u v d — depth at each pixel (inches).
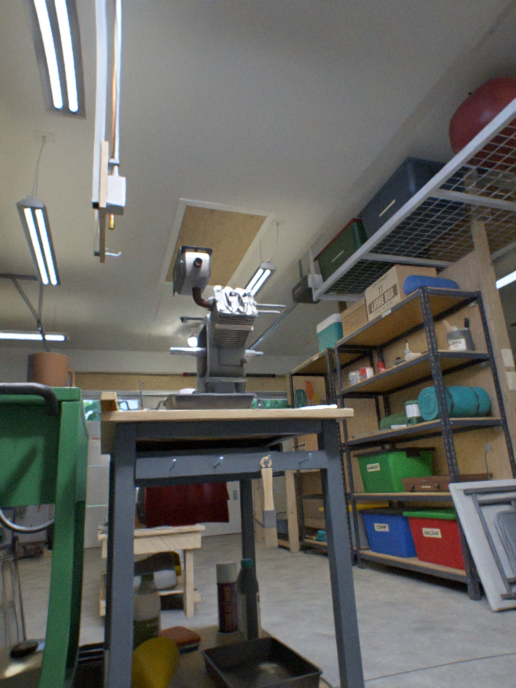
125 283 189.82
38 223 122.21
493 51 97.10
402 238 132.51
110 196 56.35
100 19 60.67
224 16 85.57
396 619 86.90
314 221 153.58
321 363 183.23
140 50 90.91
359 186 136.96
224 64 94.87
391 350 159.40
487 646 72.09
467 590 105.22
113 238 156.18
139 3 82.98
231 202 140.53
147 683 39.08
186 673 45.50
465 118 98.80
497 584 90.65
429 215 121.76
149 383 278.07
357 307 150.26
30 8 70.22
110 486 60.49
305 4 84.56
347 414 42.02
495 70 101.33
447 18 89.57
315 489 212.99
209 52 92.10
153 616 43.86
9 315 214.80
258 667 45.36
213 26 87.18
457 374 129.52
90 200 135.47
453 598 99.16
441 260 147.76
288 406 237.50
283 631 84.03
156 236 156.52
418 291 116.98
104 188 53.94
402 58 96.33
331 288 163.26
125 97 101.20
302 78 99.32
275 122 110.87
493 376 114.86
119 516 34.80
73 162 119.71
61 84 82.02
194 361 290.88
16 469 35.55
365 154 123.78
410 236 131.43
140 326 239.57
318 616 92.02
